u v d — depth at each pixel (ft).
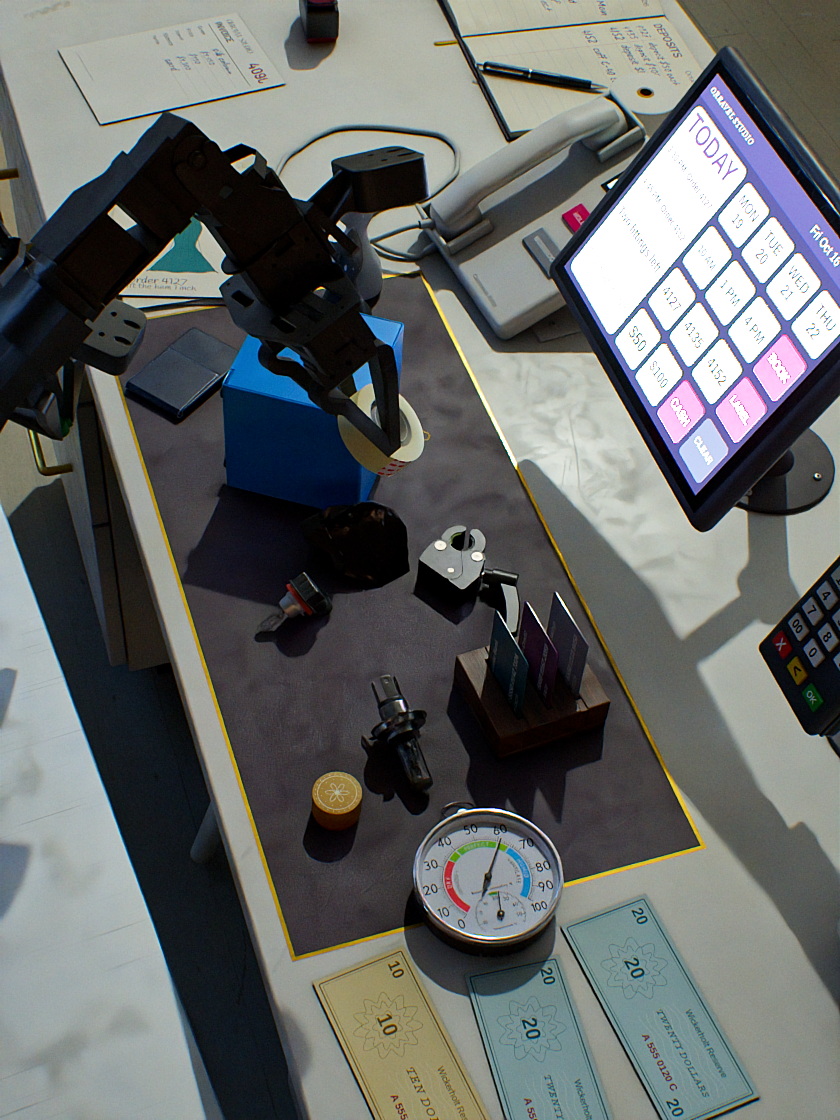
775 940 3.814
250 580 4.397
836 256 3.838
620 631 4.360
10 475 7.882
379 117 5.729
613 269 4.411
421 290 5.170
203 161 3.017
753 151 4.094
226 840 3.907
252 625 4.302
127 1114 3.833
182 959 6.361
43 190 5.374
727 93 4.197
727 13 10.784
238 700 4.151
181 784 6.855
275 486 4.549
